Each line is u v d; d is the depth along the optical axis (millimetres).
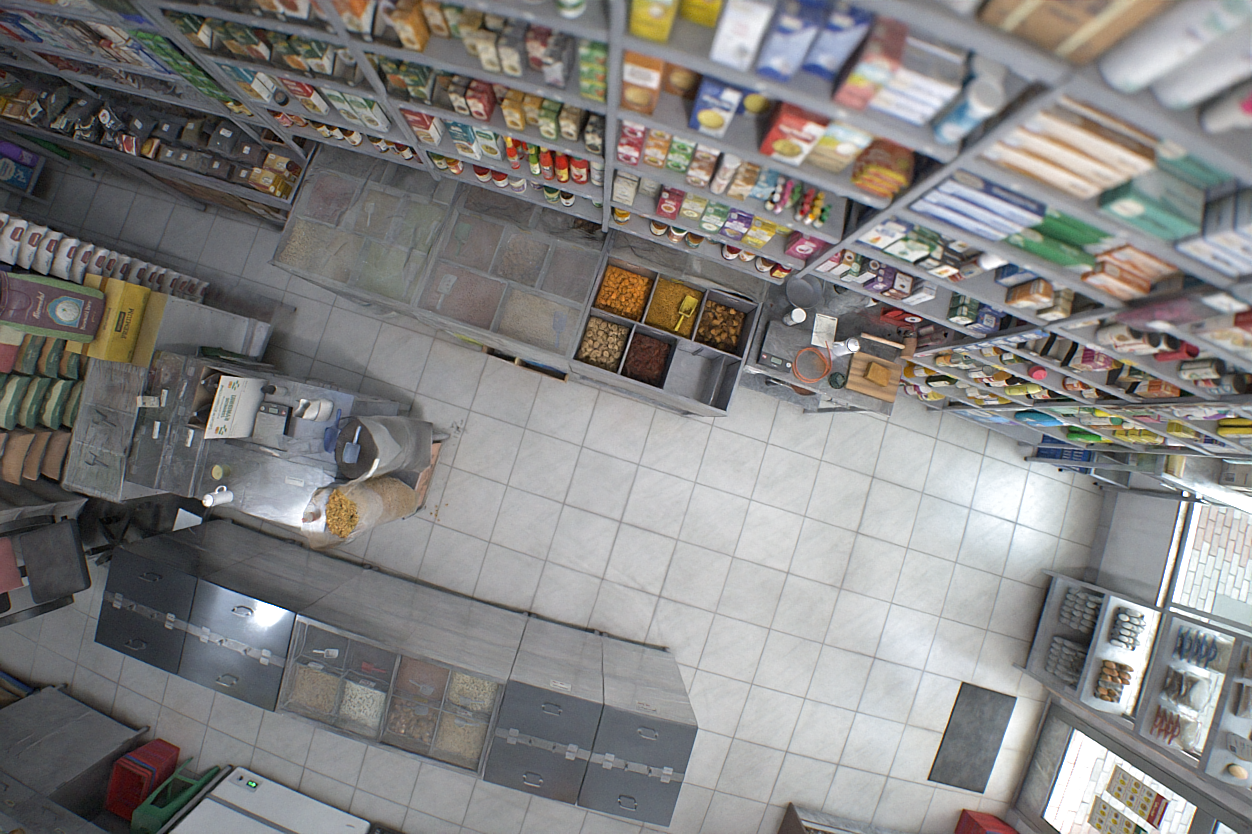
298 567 2468
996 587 2789
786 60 820
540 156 1508
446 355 2901
